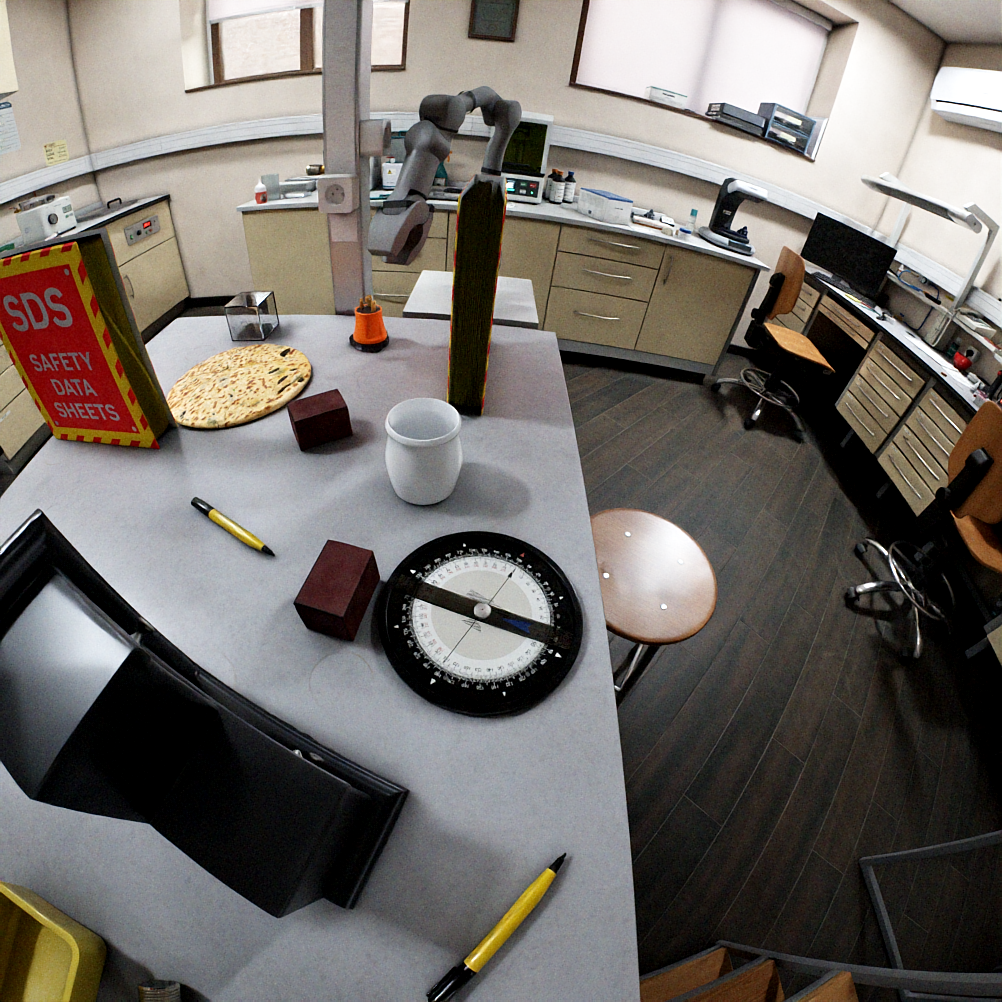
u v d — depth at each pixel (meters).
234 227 2.243
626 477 1.811
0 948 0.112
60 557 0.174
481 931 0.236
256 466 0.524
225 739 0.212
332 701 0.346
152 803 0.170
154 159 1.803
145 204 1.817
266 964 0.192
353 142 0.598
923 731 1.090
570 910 0.251
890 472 1.652
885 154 1.716
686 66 1.726
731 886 0.804
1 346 1.151
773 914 0.742
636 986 0.209
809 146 1.846
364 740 0.327
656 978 0.617
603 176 2.123
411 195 0.655
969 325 1.388
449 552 0.465
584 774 0.329
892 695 1.194
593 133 1.897
